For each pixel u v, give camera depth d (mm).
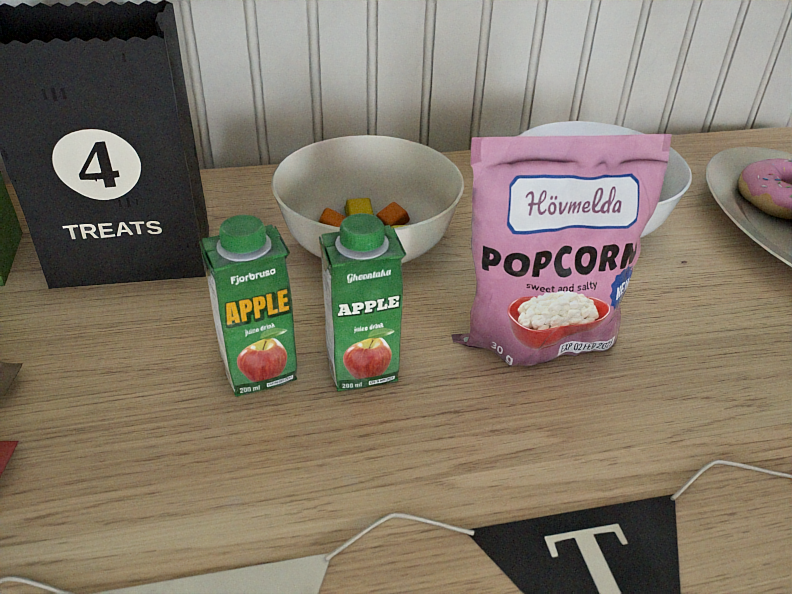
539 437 464
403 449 453
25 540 396
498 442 459
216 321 461
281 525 408
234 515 412
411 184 648
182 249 563
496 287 475
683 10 753
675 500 429
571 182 435
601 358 523
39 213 523
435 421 472
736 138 812
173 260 568
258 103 719
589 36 749
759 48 800
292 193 614
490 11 713
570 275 465
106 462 438
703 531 413
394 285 443
